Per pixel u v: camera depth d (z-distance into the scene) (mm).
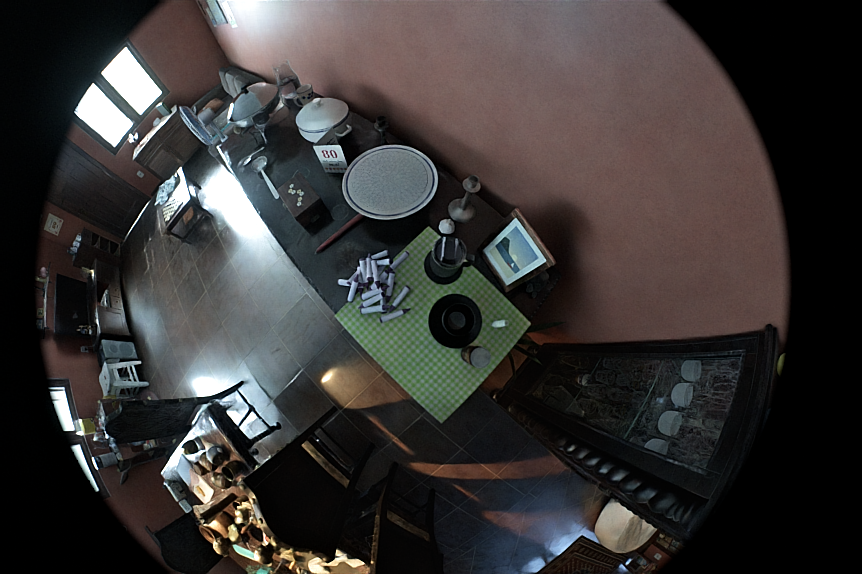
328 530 527
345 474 975
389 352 643
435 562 607
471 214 729
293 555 531
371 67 644
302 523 481
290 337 1578
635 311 564
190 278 1682
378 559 492
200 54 1167
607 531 852
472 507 1259
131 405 464
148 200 1945
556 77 306
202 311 1609
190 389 1430
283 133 857
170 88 1188
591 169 417
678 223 288
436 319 650
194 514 536
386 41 493
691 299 334
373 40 513
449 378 626
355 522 869
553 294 944
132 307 1592
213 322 1589
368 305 657
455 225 734
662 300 437
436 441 1413
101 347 958
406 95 678
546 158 505
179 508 795
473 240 723
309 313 1621
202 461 596
